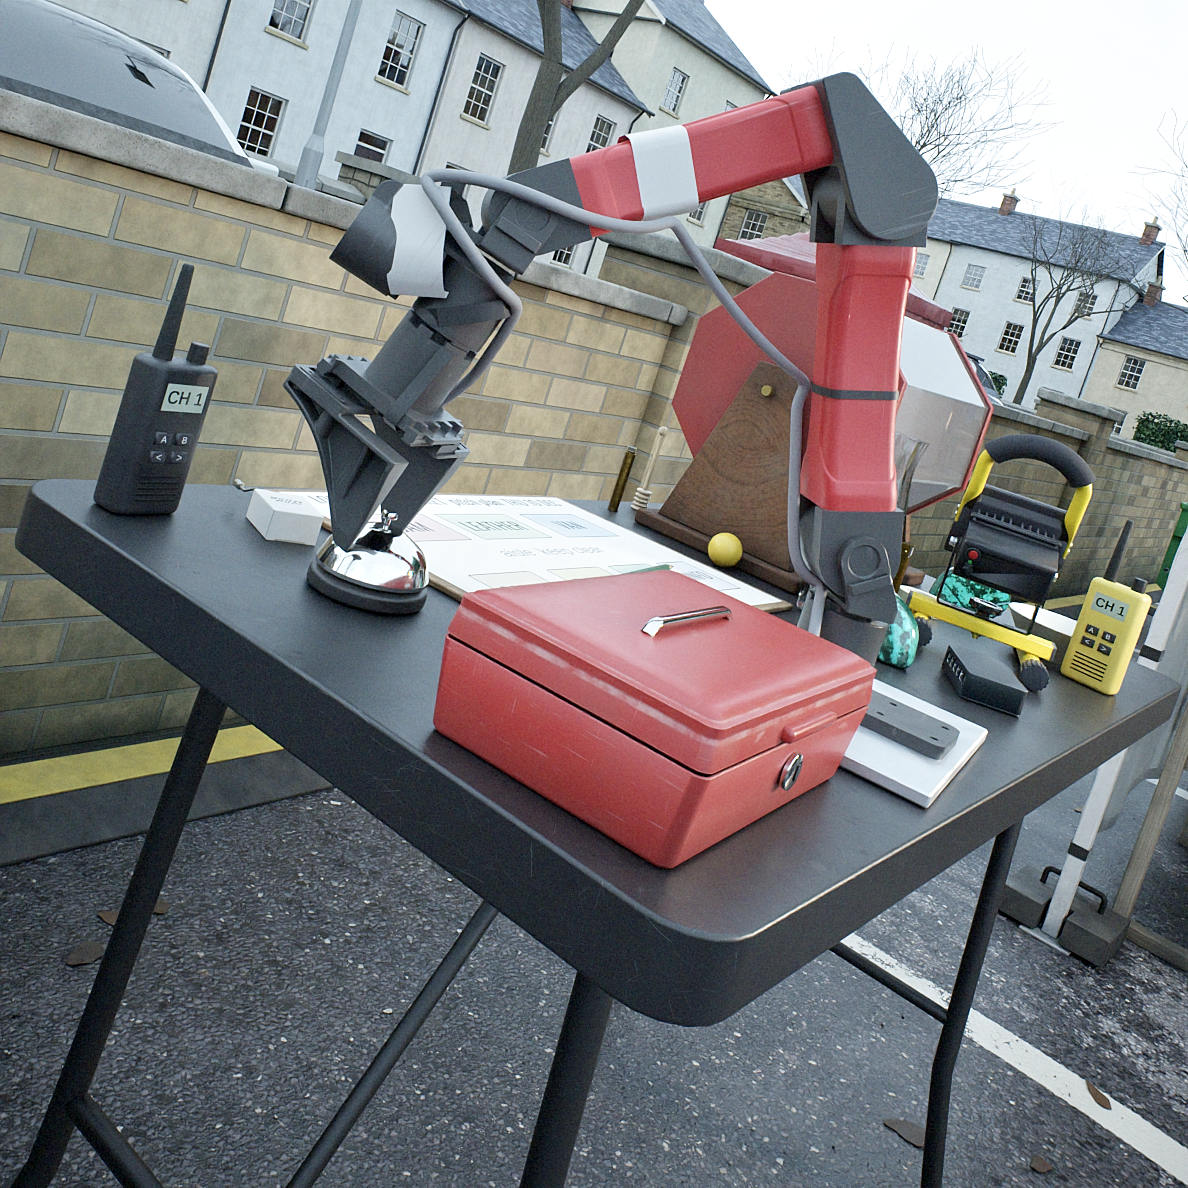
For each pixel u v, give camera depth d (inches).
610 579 29.82
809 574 35.41
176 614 29.35
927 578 66.09
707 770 22.30
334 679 26.86
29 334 67.17
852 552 34.11
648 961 21.13
